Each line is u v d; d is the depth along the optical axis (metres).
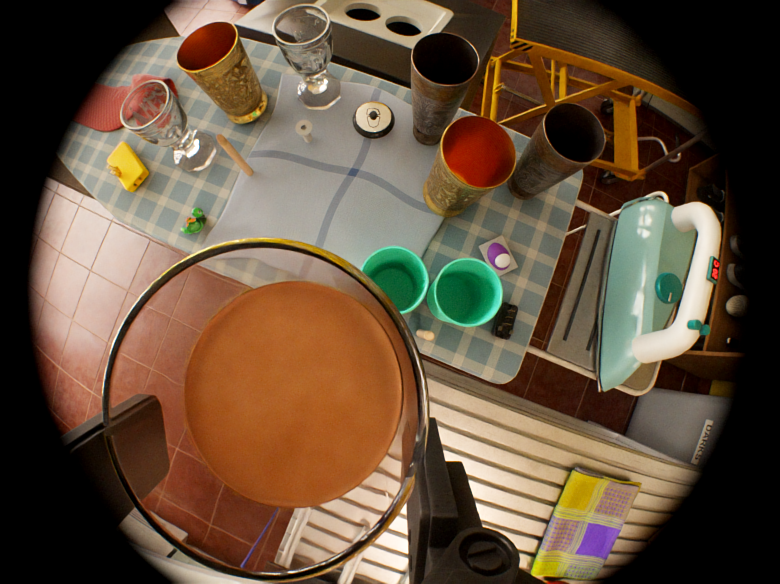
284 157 0.452
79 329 1.278
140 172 0.430
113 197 0.443
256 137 0.455
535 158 0.348
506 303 0.424
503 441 0.567
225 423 0.104
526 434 0.581
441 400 0.585
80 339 1.274
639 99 1.262
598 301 0.450
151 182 0.446
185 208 0.443
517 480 0.560
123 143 0.434
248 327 0.111
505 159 0.353
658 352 0.340
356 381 0.108
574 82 1.308
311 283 0.113
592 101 1.432
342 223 0.444
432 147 0.457
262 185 0.448
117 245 1.320
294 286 0.113
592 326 0.446
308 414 0.106
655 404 1.177
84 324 1.281
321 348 0.110
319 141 0.456
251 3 1.456
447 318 0.335
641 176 1.244
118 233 1.326
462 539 0.052
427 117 0.380
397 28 0.832
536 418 0.584
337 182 0.450
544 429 0.570
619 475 0.562
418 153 0.456
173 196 0.445
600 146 0.322
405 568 0.540
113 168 0.428
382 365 0.109
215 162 0.451
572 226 1.363
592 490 0.543
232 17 1.450
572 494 0.541
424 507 0.059
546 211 0.452
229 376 0.108
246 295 0.112
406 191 0.450
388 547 0.555
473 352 0.430
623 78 0.776
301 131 0.424
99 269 1.308
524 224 0.449
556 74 1.280
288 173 0.450
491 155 0.375
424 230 0.443
